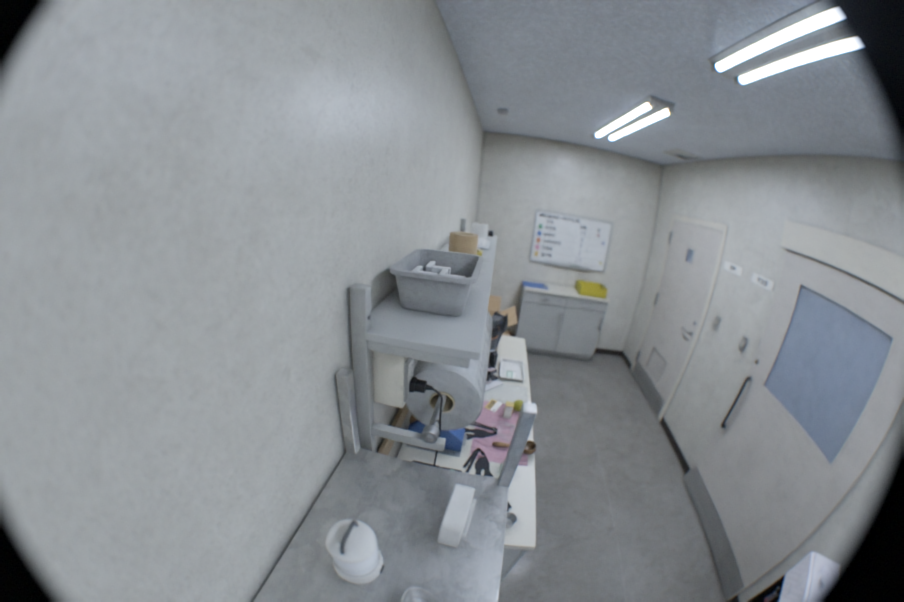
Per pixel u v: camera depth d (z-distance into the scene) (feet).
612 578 3.503
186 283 0.798
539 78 4.857
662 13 1.691
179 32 0.447
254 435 1.193
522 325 12.097
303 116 1.234
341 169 1.715
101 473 0.385
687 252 8.046
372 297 2.570
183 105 0.602
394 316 2.440
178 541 0.605
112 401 0.491
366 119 1.871
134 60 0.355
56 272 0.314
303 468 1.643
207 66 0.623
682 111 4.111
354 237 2.067
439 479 2.092
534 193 11.374
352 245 2.057
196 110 0.661
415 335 2.161
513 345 7.736
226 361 1.022
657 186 9.982
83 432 0.361
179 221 0.728
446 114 4.241
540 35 3.169
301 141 1.277
